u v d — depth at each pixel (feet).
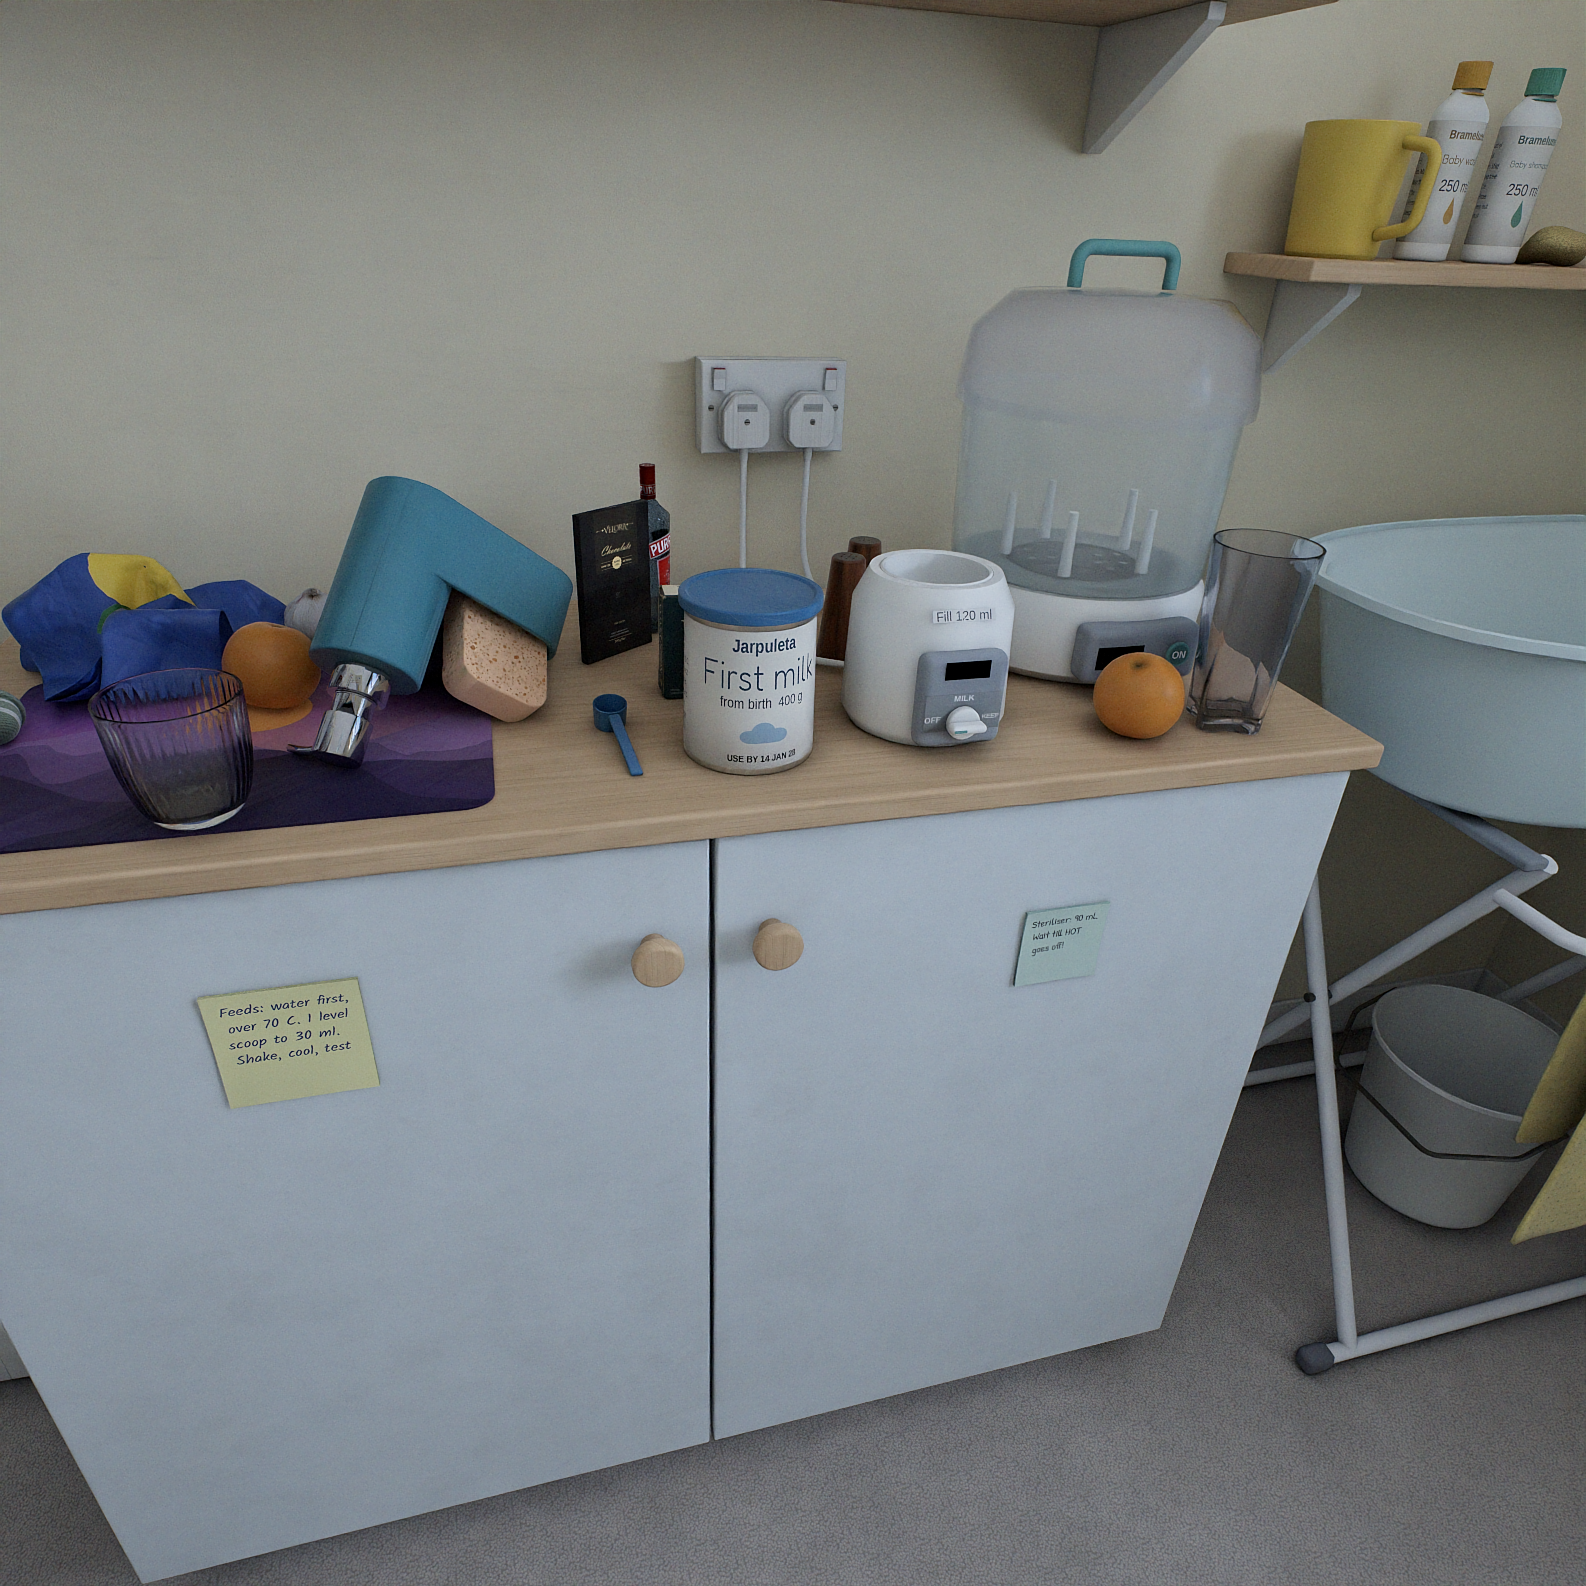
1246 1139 5.341
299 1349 2.933
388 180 2.948
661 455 3.511
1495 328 4.108
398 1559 3.559
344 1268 2.827
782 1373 3.612
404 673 2.448
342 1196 2.701
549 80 2.933
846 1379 3.735
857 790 2.504
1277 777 2.794
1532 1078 4.971
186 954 2.253
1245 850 2.952
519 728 2.719
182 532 3.246
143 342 2.982
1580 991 5.623
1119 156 3.429
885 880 2.662
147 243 2.875
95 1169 2.461
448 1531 3.639
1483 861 5.698
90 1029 2.280
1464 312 4.038
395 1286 2.911
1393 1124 4.716
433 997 2.474
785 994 2.762
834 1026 2.866
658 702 2.893
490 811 2.352
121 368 2.999
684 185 3.144
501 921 2.421
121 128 2.744
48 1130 2.376
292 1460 3.158
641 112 3.026
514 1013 2.559
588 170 3.061
